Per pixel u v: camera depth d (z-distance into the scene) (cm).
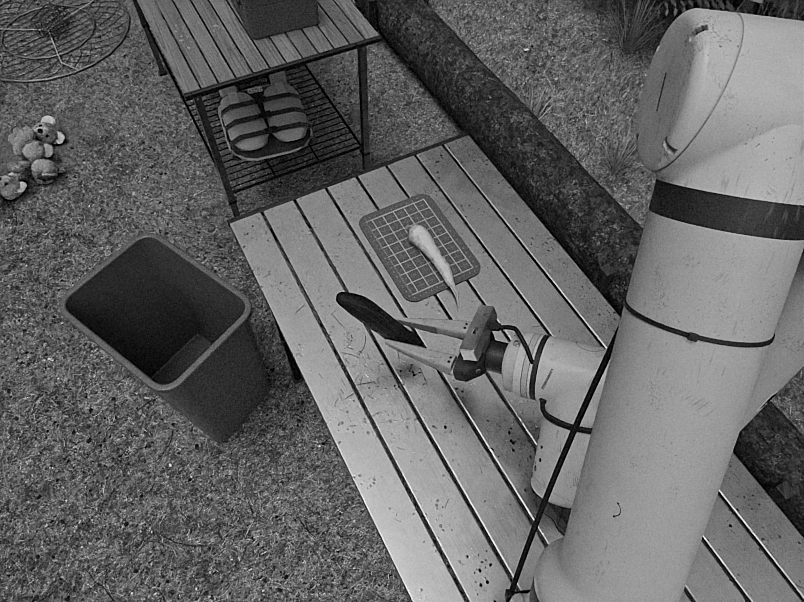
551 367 81.2
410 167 130.7
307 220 121.8
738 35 38.4
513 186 217.9
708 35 38.4
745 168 40.1
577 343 83.3
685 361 44.9
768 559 89.0
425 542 88.7
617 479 50.2
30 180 221.4
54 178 219.8
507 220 123.4
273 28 156.1
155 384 125.7
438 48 238.5
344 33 159.7
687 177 42.9
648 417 47.4
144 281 155.7
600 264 189.0
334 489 163.8
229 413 160.7
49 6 280.5
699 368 44.6
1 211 212.9
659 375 46.2
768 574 87.8
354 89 255.6
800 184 39.9
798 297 53.0
